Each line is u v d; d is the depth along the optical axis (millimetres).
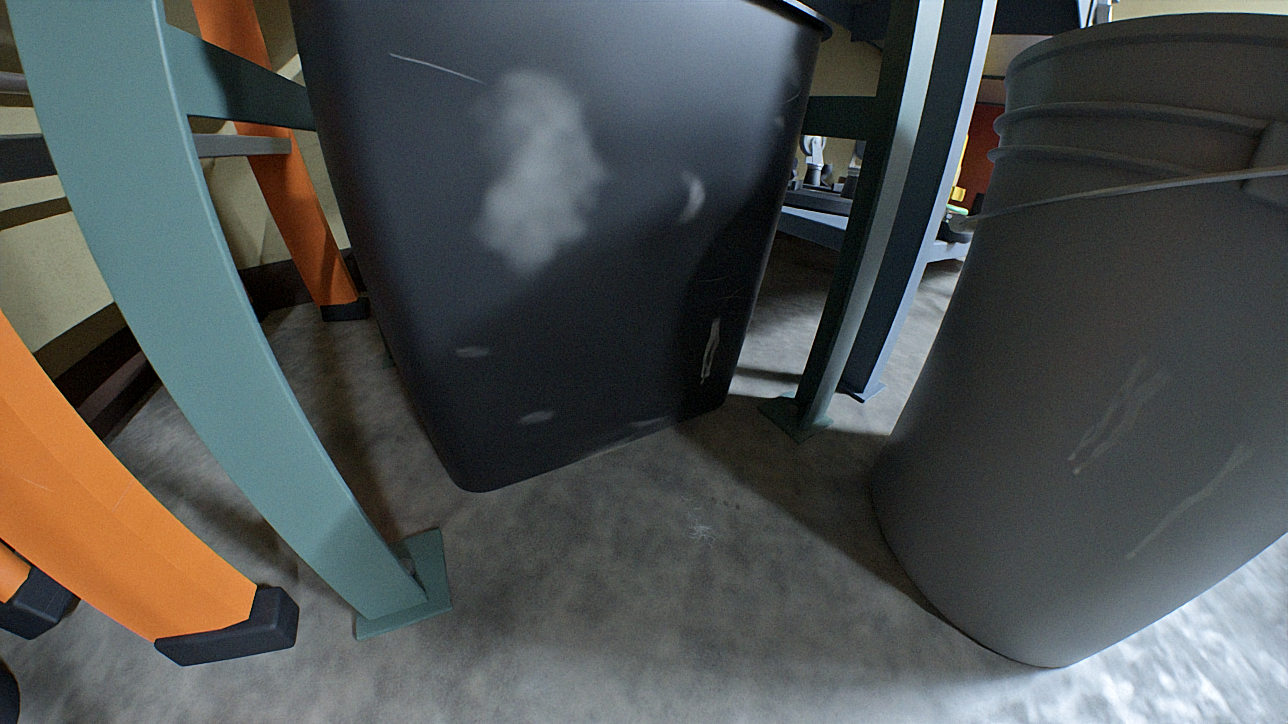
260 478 115
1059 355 130
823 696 168
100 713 82
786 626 208
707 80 198
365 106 126
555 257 214
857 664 181
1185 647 121
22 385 59
